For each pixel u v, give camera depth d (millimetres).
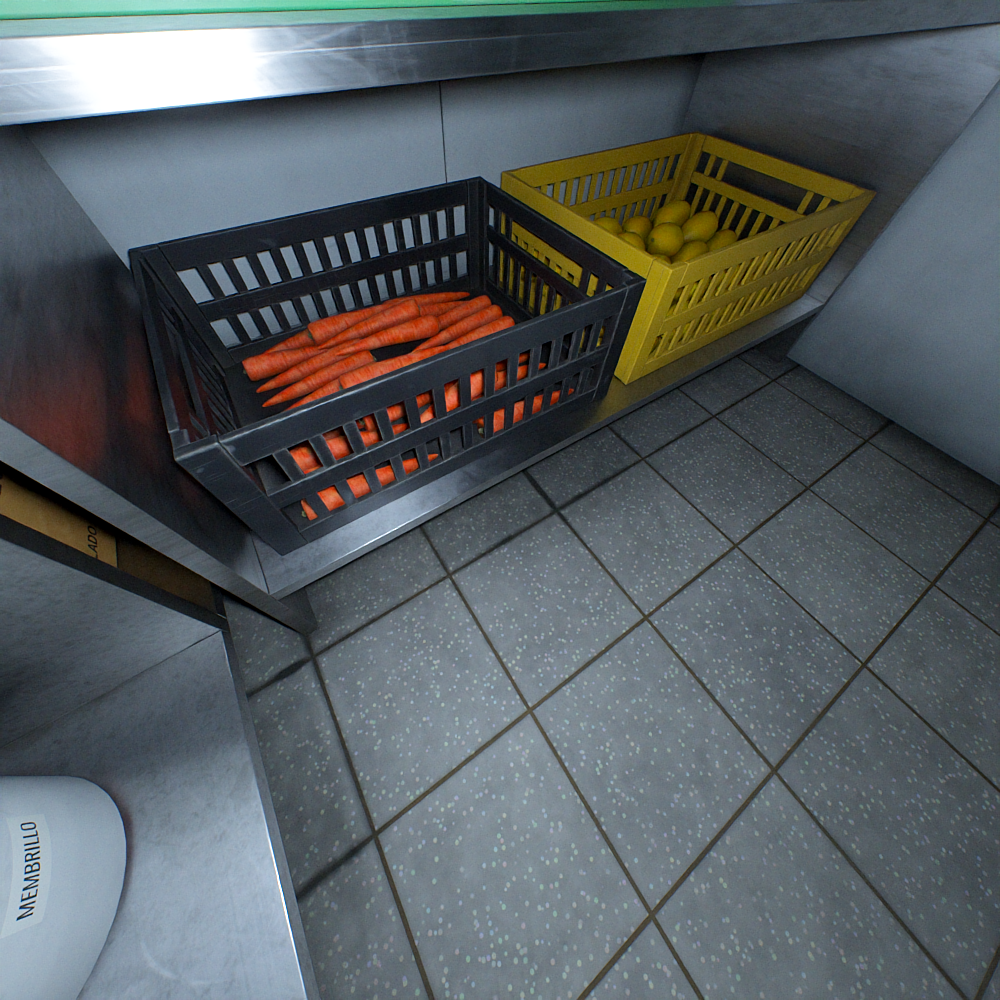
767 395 771
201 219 498
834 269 685
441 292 678
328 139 512
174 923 255
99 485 213
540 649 486
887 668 484
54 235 317
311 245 587
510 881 367
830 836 392
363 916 351
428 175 609
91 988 238
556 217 541
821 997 331
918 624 517
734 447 689
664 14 205
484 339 349
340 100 492
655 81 709
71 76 120
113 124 407
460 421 410
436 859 374
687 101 777
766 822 396
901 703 462
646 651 488
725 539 583
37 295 247
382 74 160
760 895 366
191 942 250
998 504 632
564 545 570
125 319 379
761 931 353
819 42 584
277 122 474
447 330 597
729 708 454
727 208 784
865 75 561
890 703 462
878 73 550
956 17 343
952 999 333
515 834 386
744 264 518
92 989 238
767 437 705
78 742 309
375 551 556
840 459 680
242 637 484
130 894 262
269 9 153
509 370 398
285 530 376
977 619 523
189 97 136
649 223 773
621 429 707
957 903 366
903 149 561
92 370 266
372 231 621
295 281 537
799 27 258
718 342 639
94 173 423
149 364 380
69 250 331
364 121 519
